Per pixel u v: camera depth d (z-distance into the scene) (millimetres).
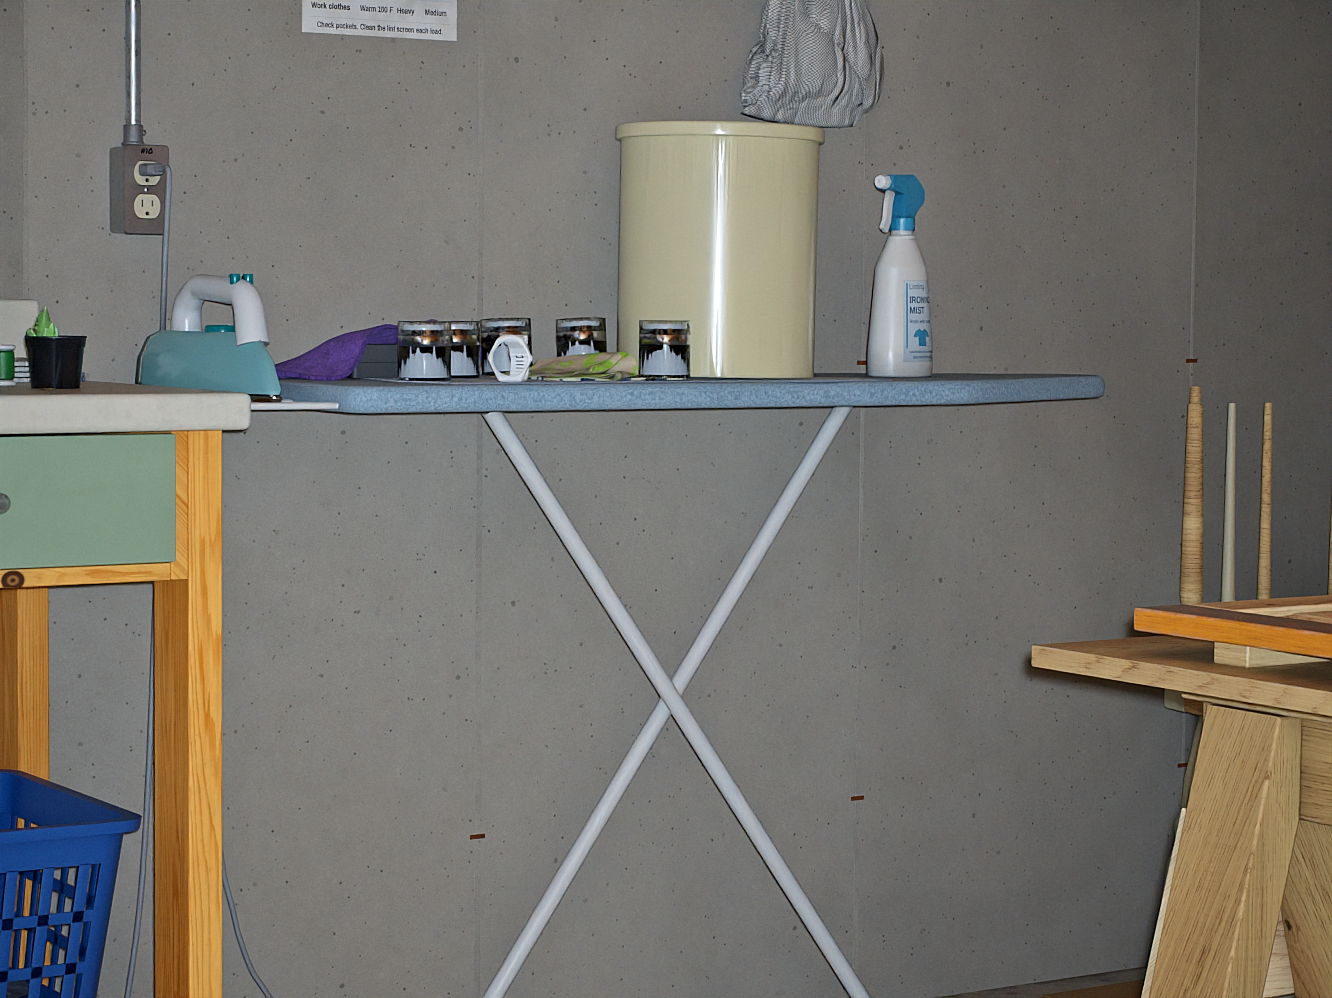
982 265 4366
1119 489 4531
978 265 4362
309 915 3847
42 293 3607
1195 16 4556
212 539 3123
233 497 3756
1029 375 4074
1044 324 4434
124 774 3700
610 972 4096
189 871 3132
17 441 2985
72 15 3606
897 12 4258
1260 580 4410
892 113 4264
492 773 3979
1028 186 4403
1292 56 4667
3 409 2963
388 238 3850
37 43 3585
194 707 3123
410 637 3901
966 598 4387
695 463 4121
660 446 4089
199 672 3124
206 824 3139
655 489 4089
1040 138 4409
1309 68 4688
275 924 3822
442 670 3929
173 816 3160
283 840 3821
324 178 3797
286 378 3590
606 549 4053
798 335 3754
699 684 4146
